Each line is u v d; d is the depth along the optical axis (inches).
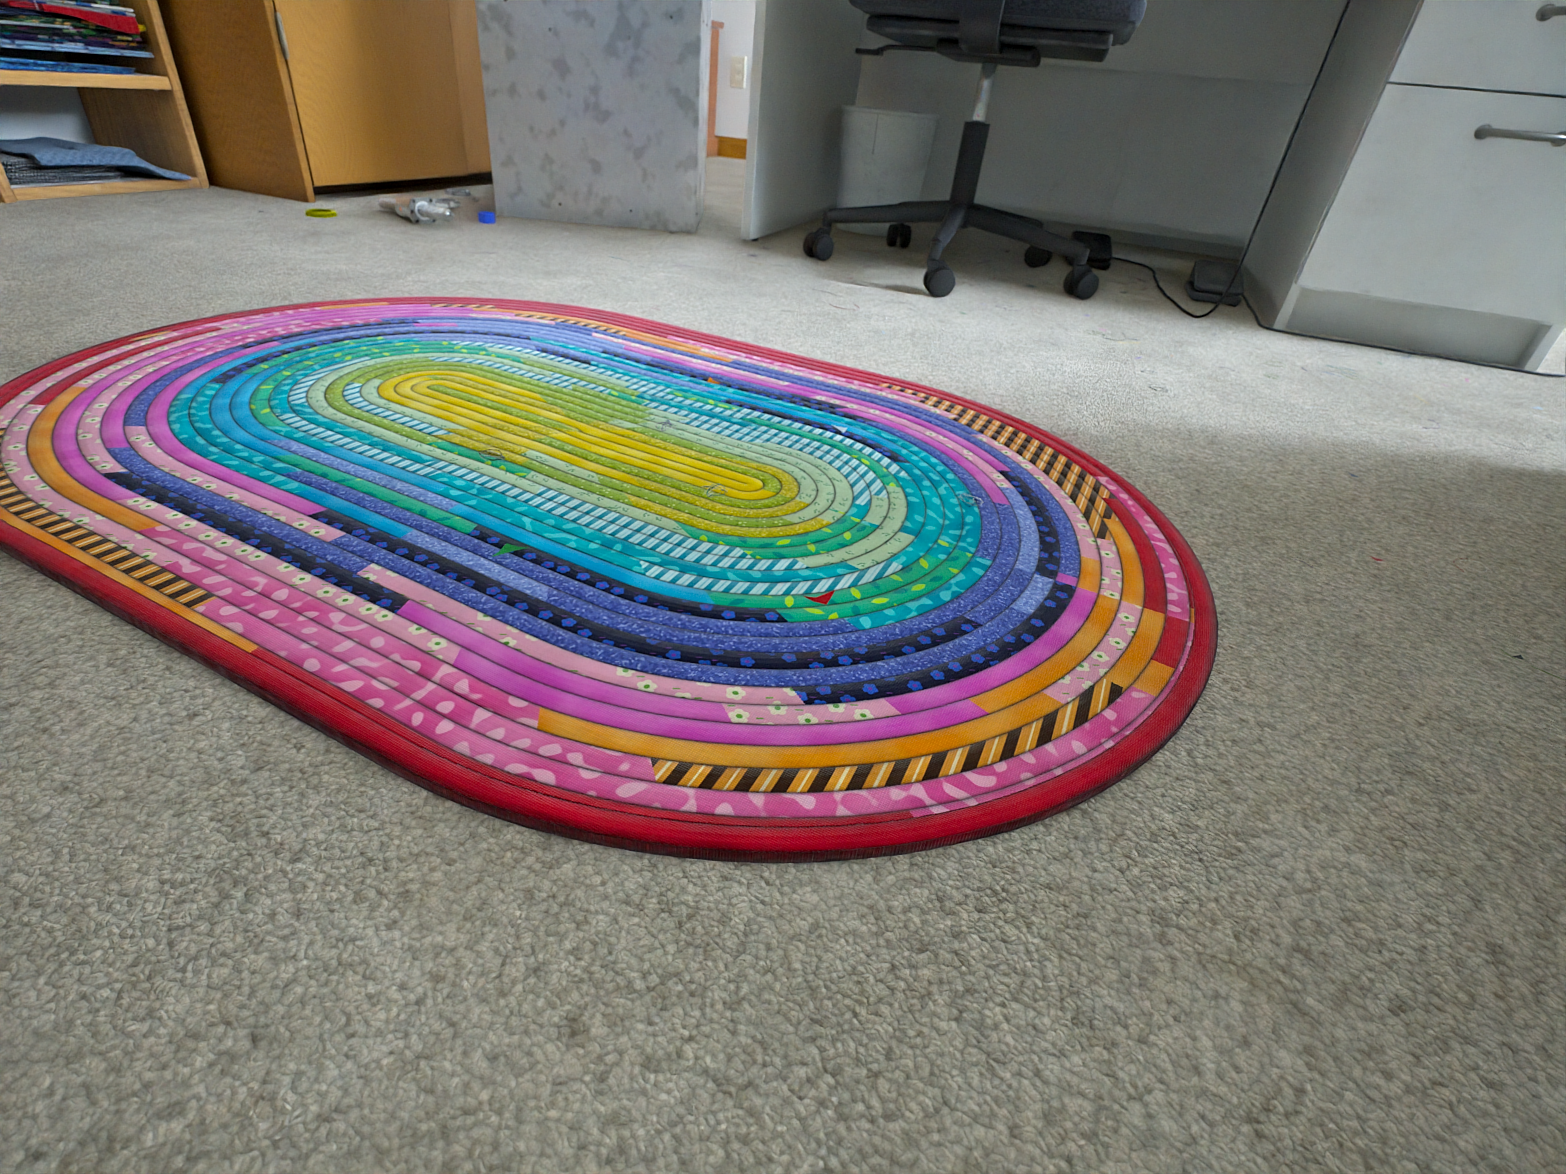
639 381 33.43
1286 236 58.46
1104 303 57.10
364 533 21.19
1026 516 25.51
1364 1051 11.72
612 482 25.06
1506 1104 11.24
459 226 61.31
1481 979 12.91
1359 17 56.51
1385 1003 12.40
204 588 18.51
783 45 60.88
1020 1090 10.84
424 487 23.71
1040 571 22.54
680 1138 10.01
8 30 52.94
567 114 62.80
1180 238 83.60
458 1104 10.12
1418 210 47.87
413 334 36.29
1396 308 52.11
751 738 15.82
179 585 18.53
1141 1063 11.29
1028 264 67.26
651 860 13.50
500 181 65.53
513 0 58.64
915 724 16.59
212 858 12.82
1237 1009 12.11
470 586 19.50
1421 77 45.02
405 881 12.77
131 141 66.48
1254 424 36.40
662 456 27.09
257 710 15.71
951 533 24.06
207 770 14.33
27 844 12.76
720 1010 11.43
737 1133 10.11
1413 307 51.73
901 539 23.47
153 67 61.61
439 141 74.02
